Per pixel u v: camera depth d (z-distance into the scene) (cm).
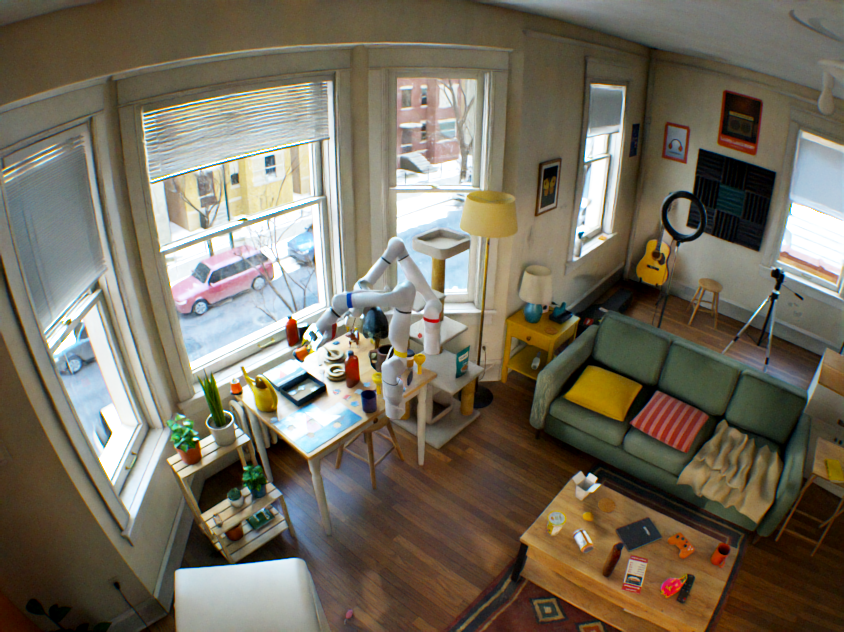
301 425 244.8
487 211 295.3
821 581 202.3
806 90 344.0
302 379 275.8
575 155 378.8
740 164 427.8
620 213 507.1
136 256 220.5
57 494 146.5
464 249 307.7
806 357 423.6
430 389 334.5
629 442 280.1
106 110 173.5
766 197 420.5
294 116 266.5
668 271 515.0
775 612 194.4
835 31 81.0
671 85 447.3
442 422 352.9
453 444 338.8
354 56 276.1
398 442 339.7
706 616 168.4
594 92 376.2
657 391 304.3
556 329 358.8
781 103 370.3
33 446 135.1
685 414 276.2
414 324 340.5
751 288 469.3
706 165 455.4
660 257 512.0
